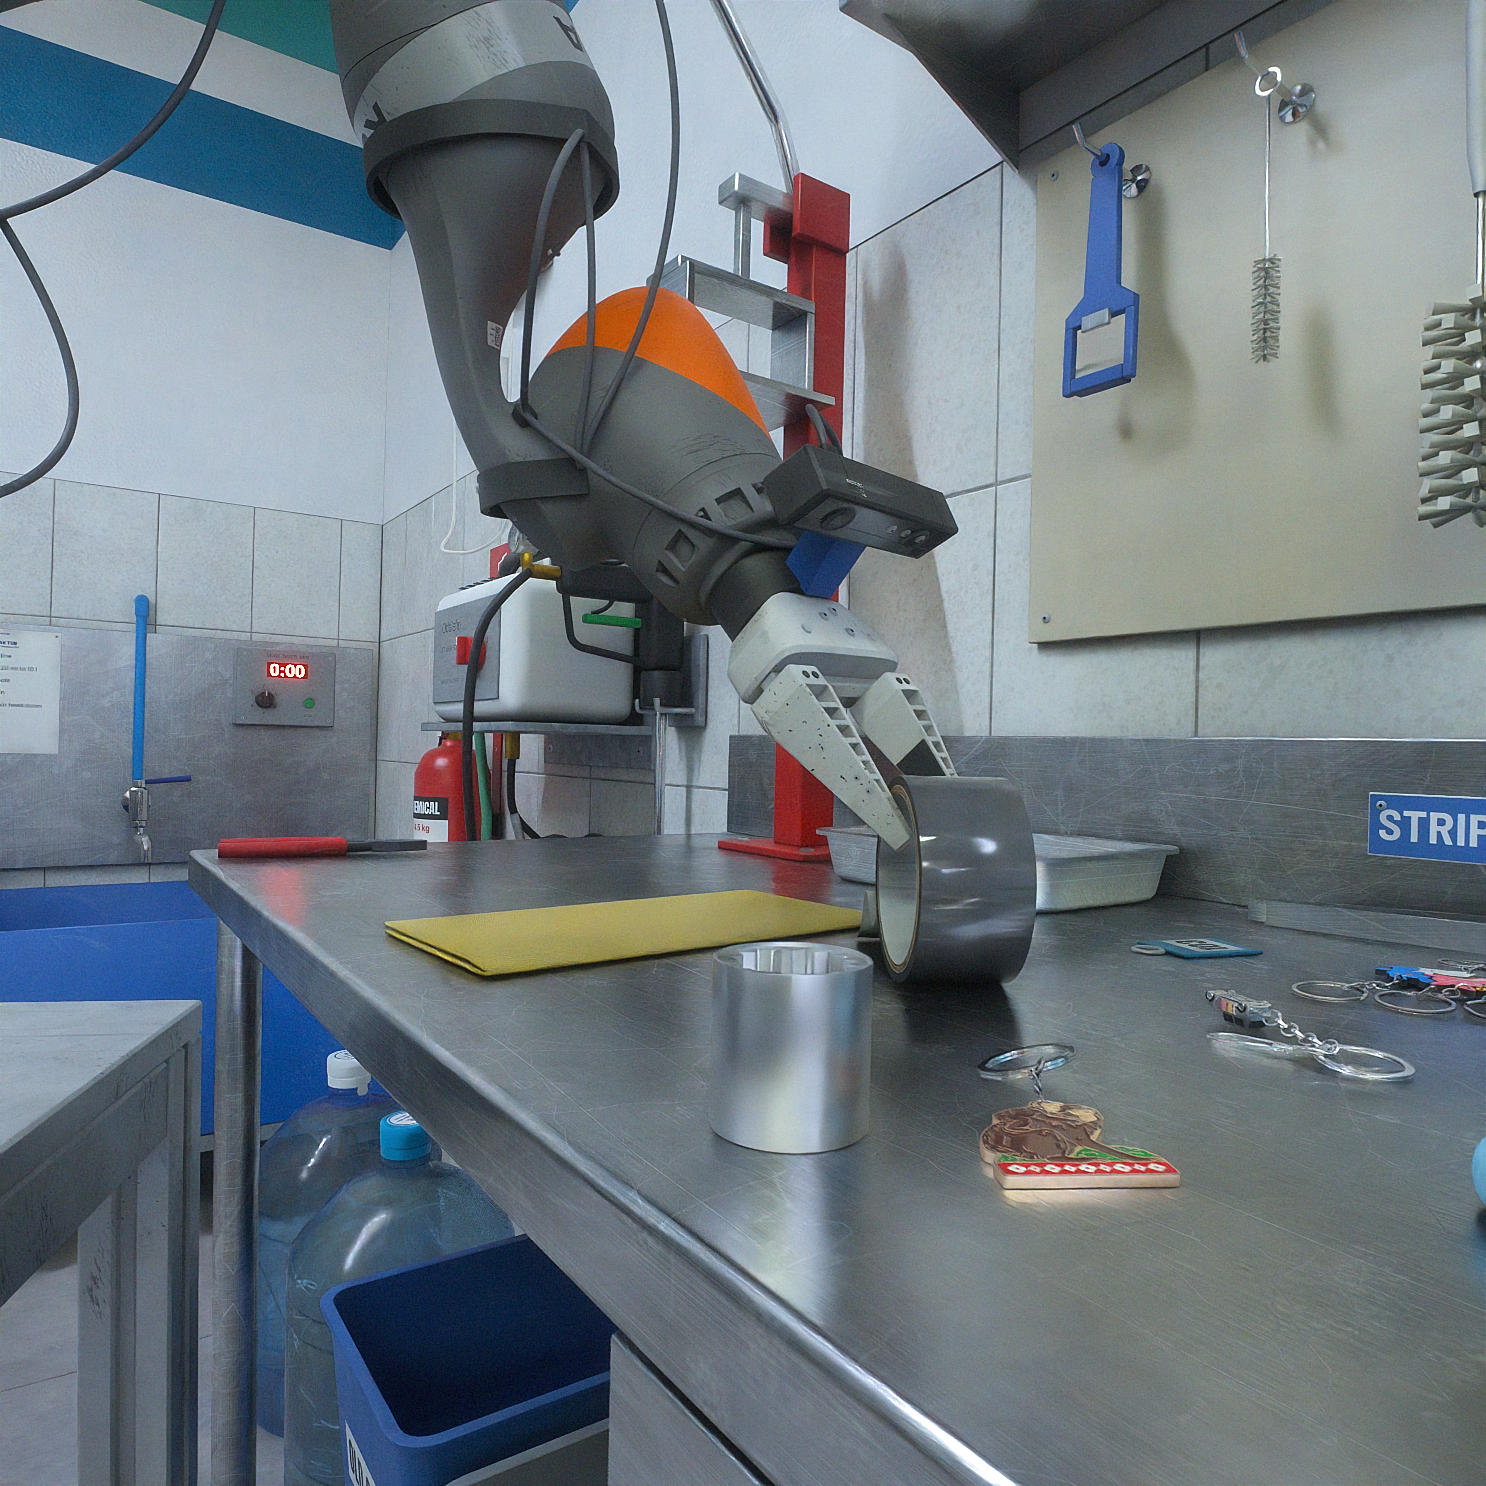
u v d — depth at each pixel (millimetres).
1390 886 628
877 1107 290
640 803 1437
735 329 1264
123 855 2214
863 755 463
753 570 518
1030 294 886
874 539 508
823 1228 215
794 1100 255
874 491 478
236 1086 876
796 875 823
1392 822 624
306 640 2446
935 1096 301
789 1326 181
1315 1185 242
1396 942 560
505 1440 748
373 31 495
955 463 956
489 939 494
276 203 2387
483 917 553
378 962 462
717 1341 198
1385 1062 343
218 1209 876
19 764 2101
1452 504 544
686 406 533
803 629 488
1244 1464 144
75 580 2167
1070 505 833
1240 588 713
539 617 1312
